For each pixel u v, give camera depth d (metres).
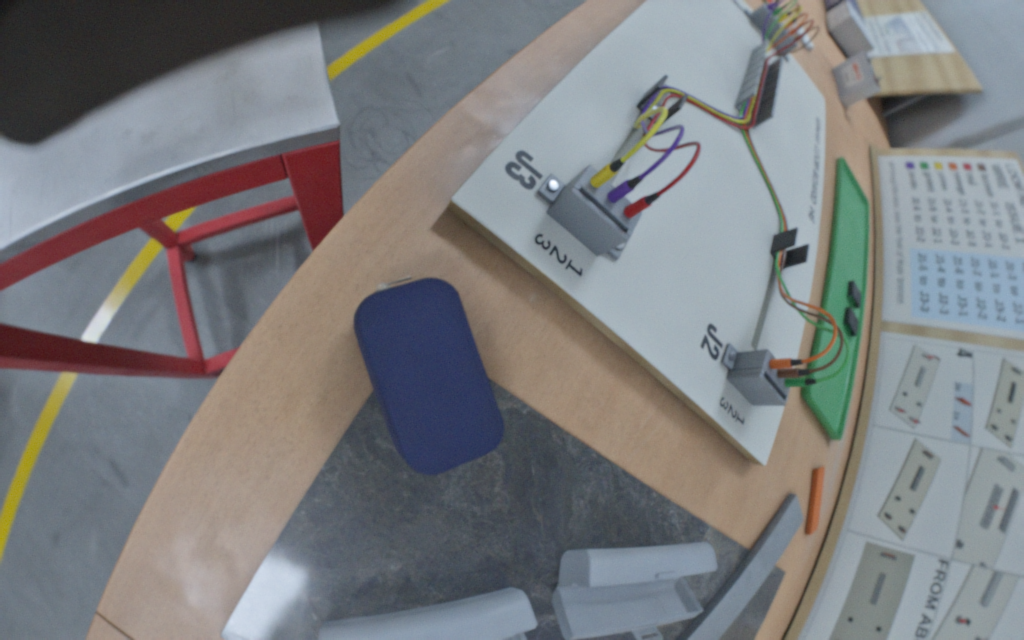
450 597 0.179
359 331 0.150
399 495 0.179
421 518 0.181
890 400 0.351
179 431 0.777
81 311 0.693
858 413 0.370
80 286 0.697
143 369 0.458
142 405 0.744
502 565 0.192
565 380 0.223
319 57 0.180
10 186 0.103
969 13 0.475
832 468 0.332
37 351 0.230
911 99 0.615
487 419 0.158
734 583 0.245
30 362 0.222
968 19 0.479
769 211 0.306
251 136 0.163
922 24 0.613
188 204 0.181
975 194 0.365
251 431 0.159
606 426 0.229
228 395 0.157
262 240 0.919
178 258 0.719
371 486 0.175
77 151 0.123
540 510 0.205
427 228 0.205
